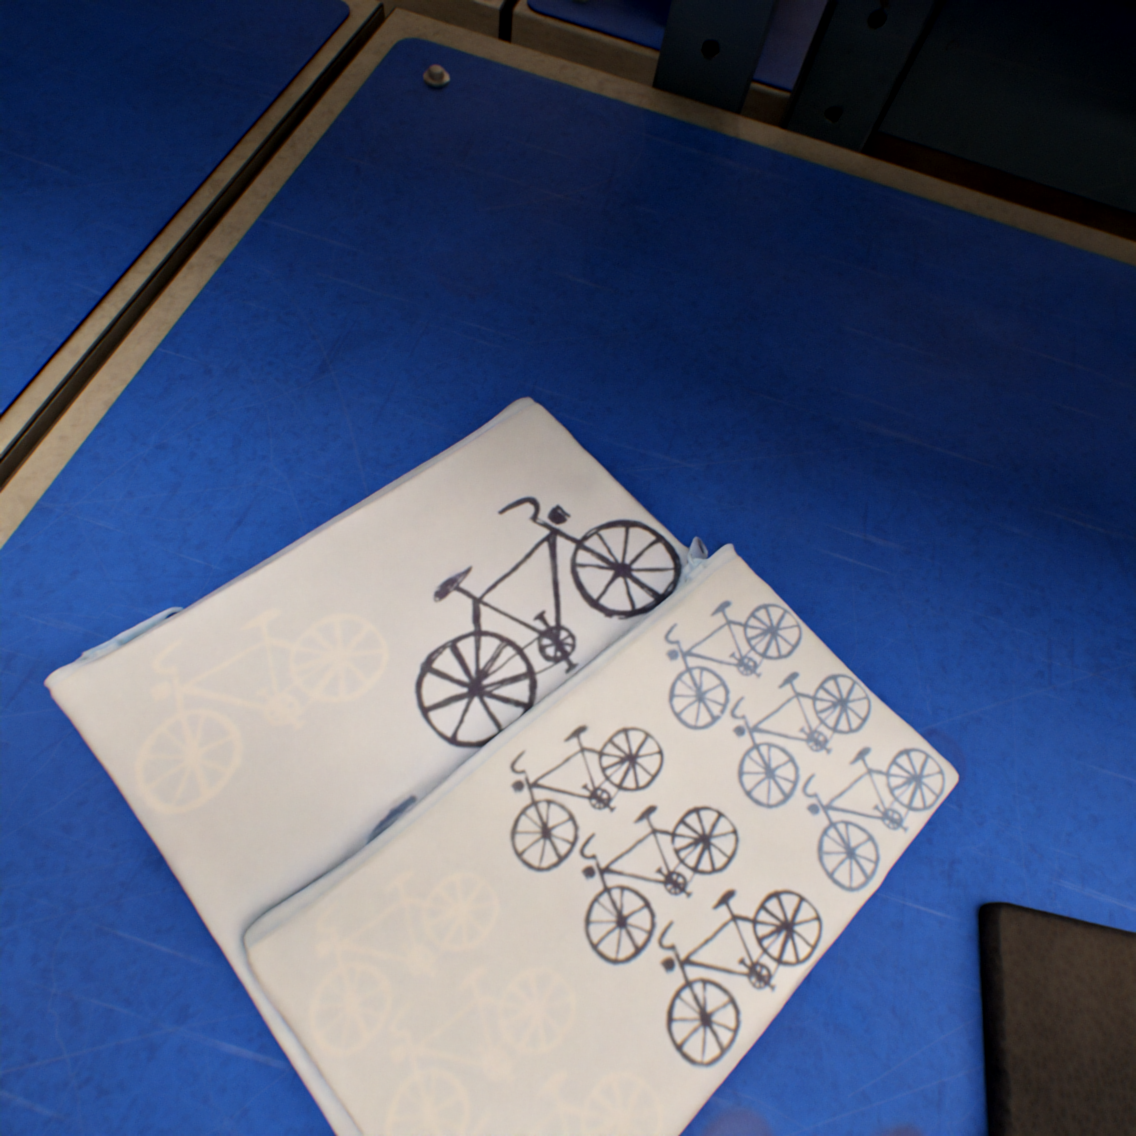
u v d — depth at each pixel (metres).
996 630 0.262
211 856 0.187
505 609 0.233
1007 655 0.258
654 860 0.199
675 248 0.329
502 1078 0.171
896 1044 0.199
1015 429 0.307
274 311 0.283
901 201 0.366
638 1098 0.171
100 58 0.335
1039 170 0.424
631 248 0.325
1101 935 0.211
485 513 0.244
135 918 0.189
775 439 0.287
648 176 0.349
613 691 0.216
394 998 0.176
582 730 0.212
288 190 0.313
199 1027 0.181
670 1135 0.169
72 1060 0.174
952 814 0.230
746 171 0.360
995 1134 0.190
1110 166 0.411
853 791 0.214
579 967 0.184
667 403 0.288
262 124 0.333
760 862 0.201
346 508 0.249
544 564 0.240
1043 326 0.339
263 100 0.337
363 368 0.276
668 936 0.189
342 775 0.203
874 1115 0.191
